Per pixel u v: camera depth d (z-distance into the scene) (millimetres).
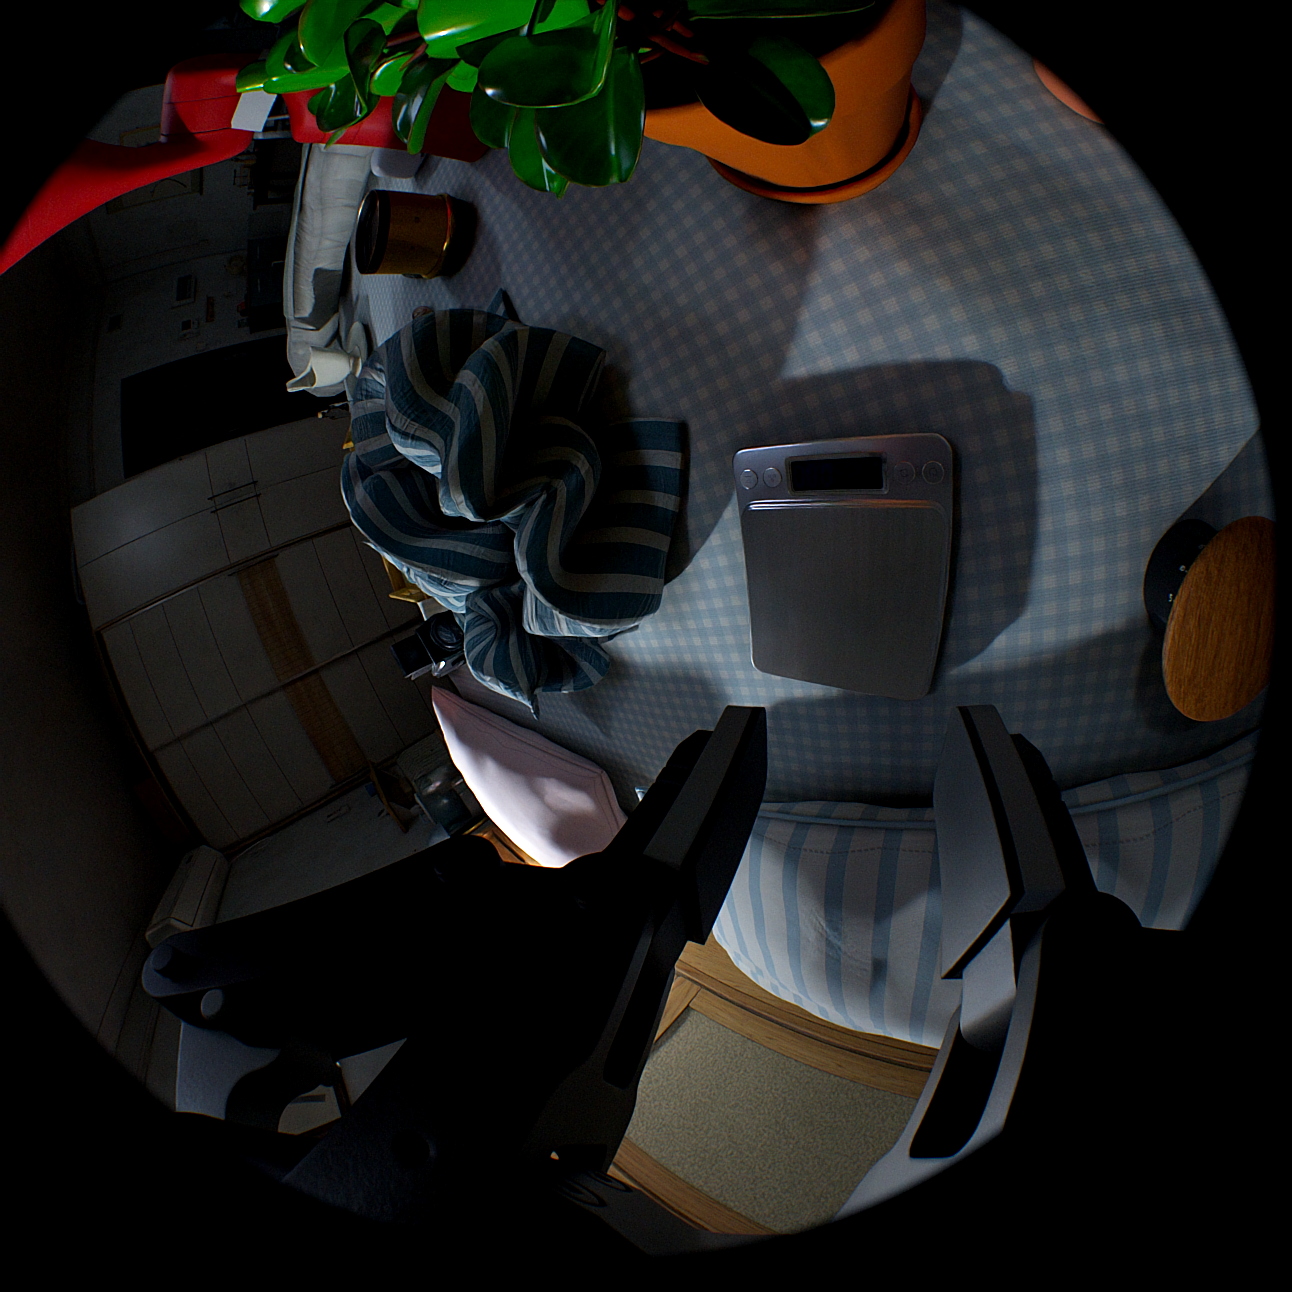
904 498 154
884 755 215
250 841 1402
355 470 394
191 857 992
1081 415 76
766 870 212
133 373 1367
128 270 1019
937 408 133
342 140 150
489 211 270
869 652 188
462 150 222
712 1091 203
